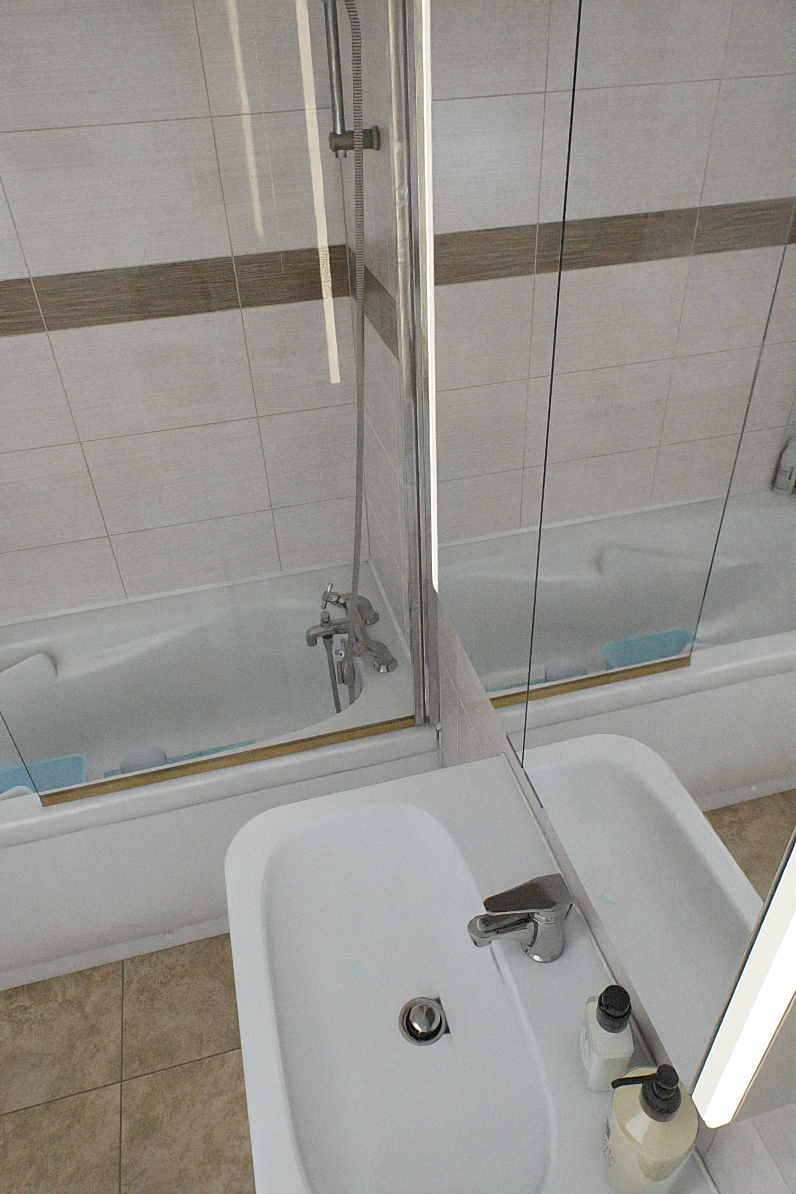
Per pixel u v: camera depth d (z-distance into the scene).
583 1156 0.824
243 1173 1.576
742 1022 0.474
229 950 1.944
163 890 1.776
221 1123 1.647
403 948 1.124
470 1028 1.025
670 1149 0.726
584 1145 0.832
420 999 1.069
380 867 1.193
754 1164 0.713
